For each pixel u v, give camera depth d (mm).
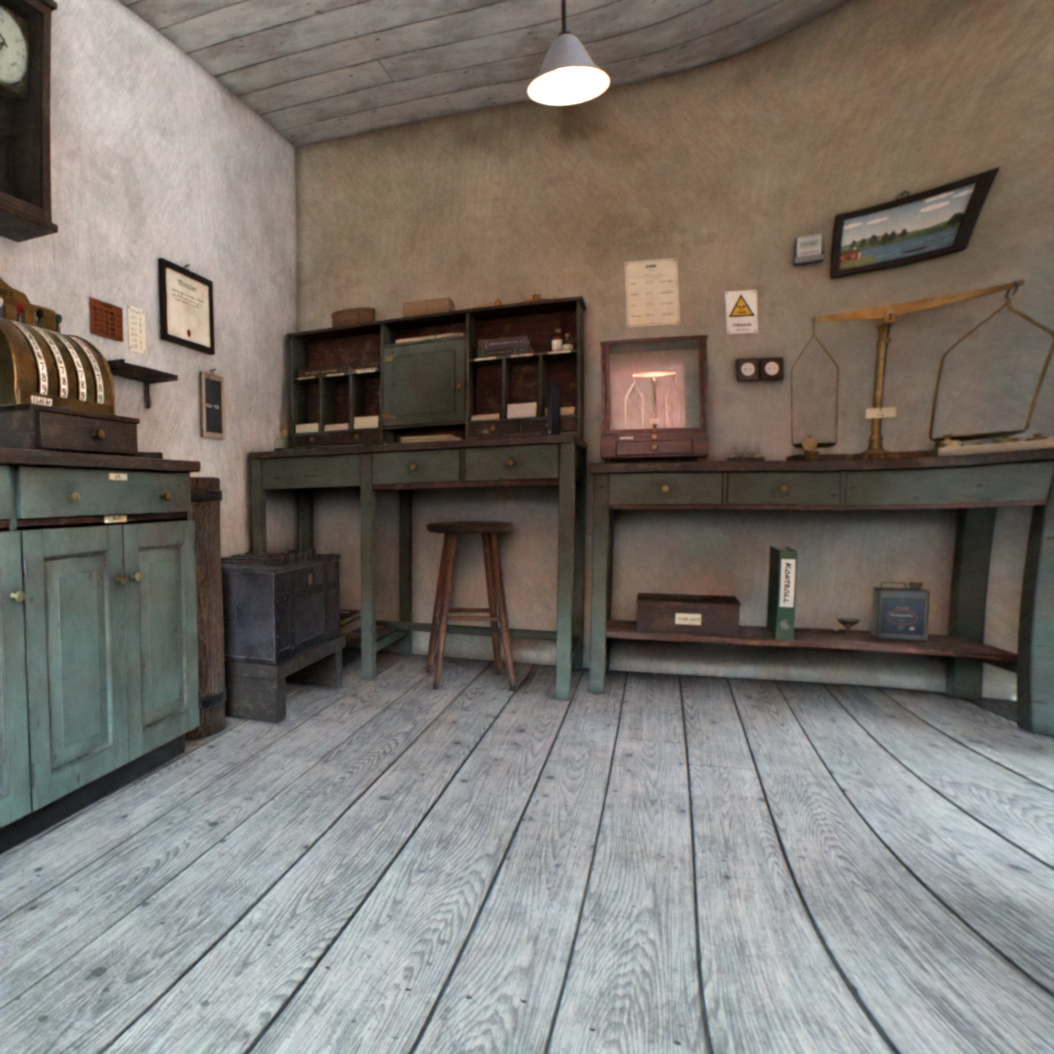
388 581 3702
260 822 1801
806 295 2769
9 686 1589
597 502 2836
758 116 2797
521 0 2474
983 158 2582
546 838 1677
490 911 1386
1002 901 1393
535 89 2456
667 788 1918
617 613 3226
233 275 3239
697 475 2662
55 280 2295
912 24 2648
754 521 2937
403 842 1685
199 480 2380
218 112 3098
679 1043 985
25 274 2186
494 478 2860
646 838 1641
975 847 1567
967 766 1992
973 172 2587
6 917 1410
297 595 2704
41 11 1993
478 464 2884
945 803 1756
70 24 2297
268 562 2773
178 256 2870
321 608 2911
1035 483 2248
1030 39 2570
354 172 3622
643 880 1455
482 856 1605
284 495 3737
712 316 2946
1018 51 2574
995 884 1443
